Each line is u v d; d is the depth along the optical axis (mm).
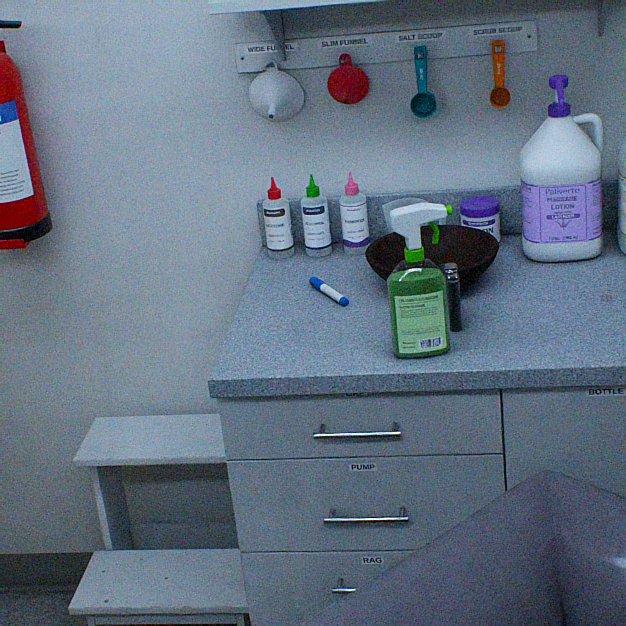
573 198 2532
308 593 2518
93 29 2719
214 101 2751
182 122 2780
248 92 2734
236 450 2402
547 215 2554
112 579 2921
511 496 2190
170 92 2755
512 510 2164
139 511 3222
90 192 2876
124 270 2946
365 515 2426
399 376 2249
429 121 2710
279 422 2365
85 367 3067
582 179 2516
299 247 2813
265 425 2372
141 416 3057
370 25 2642
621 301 2406
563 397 2271
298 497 2428
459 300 2342
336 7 2635
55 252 2949
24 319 3033
